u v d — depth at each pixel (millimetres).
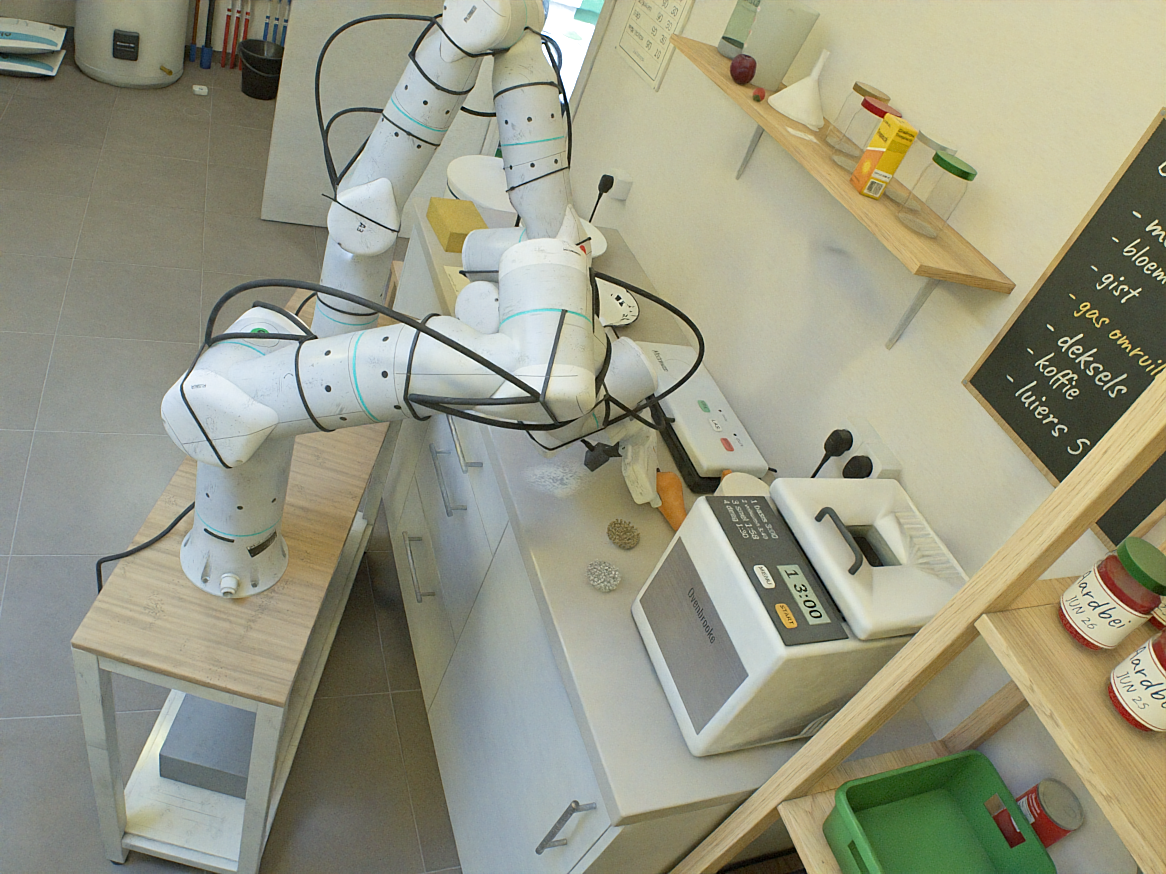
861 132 1506
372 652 2102
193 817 1515
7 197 2959
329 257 1490
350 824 1757
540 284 842
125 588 1125
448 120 1284
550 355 817
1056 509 731
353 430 1524
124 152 3471
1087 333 1091
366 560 2316
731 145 1871
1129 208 1038
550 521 1372
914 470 1375
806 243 1636
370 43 3063
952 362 1312
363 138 3320
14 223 2861
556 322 832
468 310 1395
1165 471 988
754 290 1781
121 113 3719
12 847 1470
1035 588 864
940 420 1330
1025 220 1195
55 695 1724
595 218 2471
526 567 1319
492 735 1488
